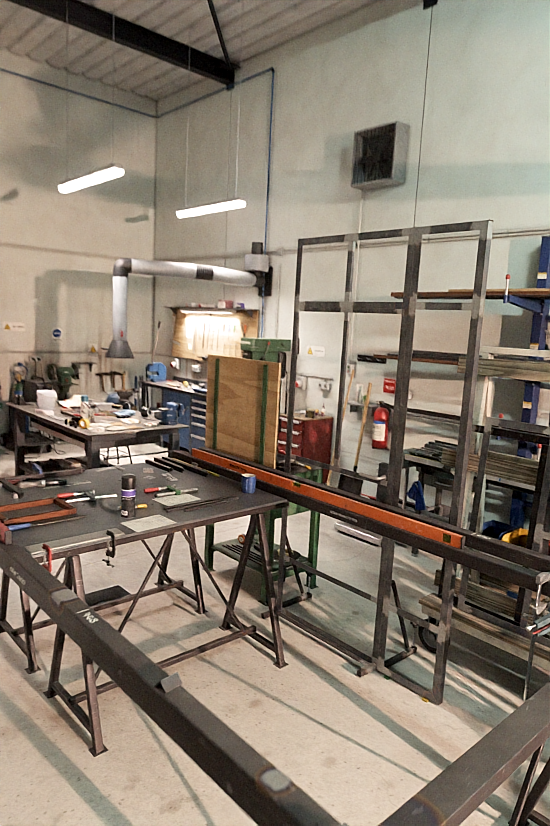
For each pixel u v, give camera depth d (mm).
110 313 9087
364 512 2863
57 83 8082
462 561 2464
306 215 6919
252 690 3005
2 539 2227
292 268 7147
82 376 8935
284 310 7298
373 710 2897
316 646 3449
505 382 5261
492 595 3280
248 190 7649
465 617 3246
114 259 9002
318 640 3516
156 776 2409
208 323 8345
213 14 6290
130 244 9140
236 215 7860
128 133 8858
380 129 5905
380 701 2970
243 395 3936
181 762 2492
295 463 4159
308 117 6795
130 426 5347
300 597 3968
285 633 3577
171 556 4648
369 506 2844
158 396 9618
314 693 3007
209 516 2887
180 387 8229
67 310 8634
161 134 9054
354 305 3190
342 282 6580
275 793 1103
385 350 6207
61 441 8553
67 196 8394
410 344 2941
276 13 6361
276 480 3322
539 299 4782
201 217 8437
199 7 6320
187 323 8794
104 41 7276
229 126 7847
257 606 3900
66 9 6280
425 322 5827
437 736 2734
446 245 5602
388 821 1164
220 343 8232
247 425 3925
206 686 3019
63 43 7327
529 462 3330
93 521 2733
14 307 8136
